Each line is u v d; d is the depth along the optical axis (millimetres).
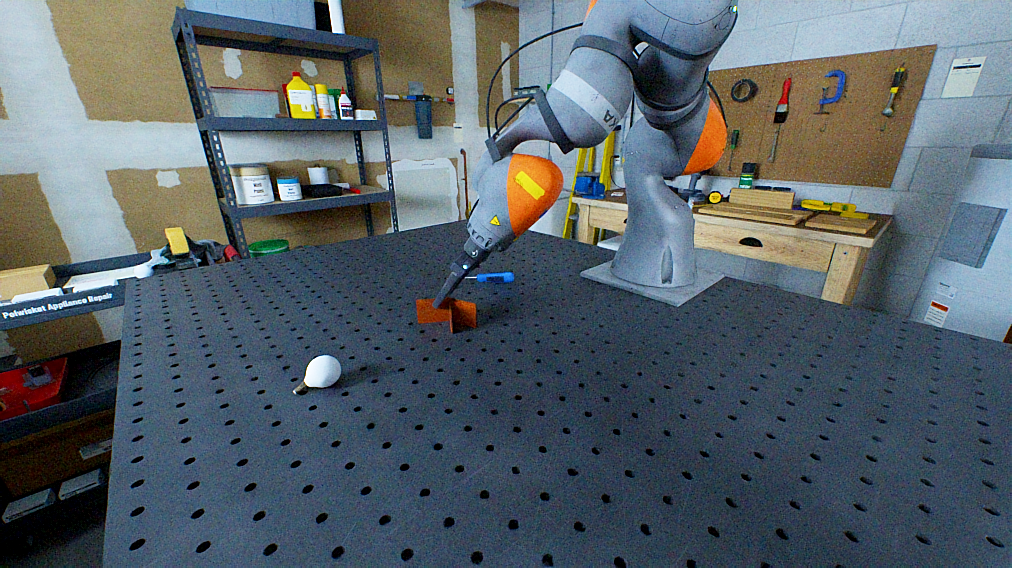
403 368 693
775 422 555
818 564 372
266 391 630
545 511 427
